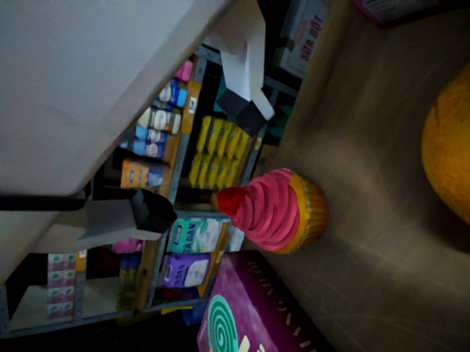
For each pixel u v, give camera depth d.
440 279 0.093
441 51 0.103
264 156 1.269
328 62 0.164
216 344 0.186
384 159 0.119
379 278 0.114
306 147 0.174
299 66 1.130
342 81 0.150
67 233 0.067
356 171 0.133
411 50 0.114
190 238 1.297
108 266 1.511
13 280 1.079
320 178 0.157
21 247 0.054
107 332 1.599
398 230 0.109
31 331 1.070
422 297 0.097
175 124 0.964
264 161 1.284
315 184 0.154
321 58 0.171
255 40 0.061
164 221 0.090
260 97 0.077
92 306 1.603
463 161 0.055
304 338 0.132
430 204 0.099
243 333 0.151
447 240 0.092
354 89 0.141
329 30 0.167
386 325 0.109
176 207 1.428
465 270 0.087
